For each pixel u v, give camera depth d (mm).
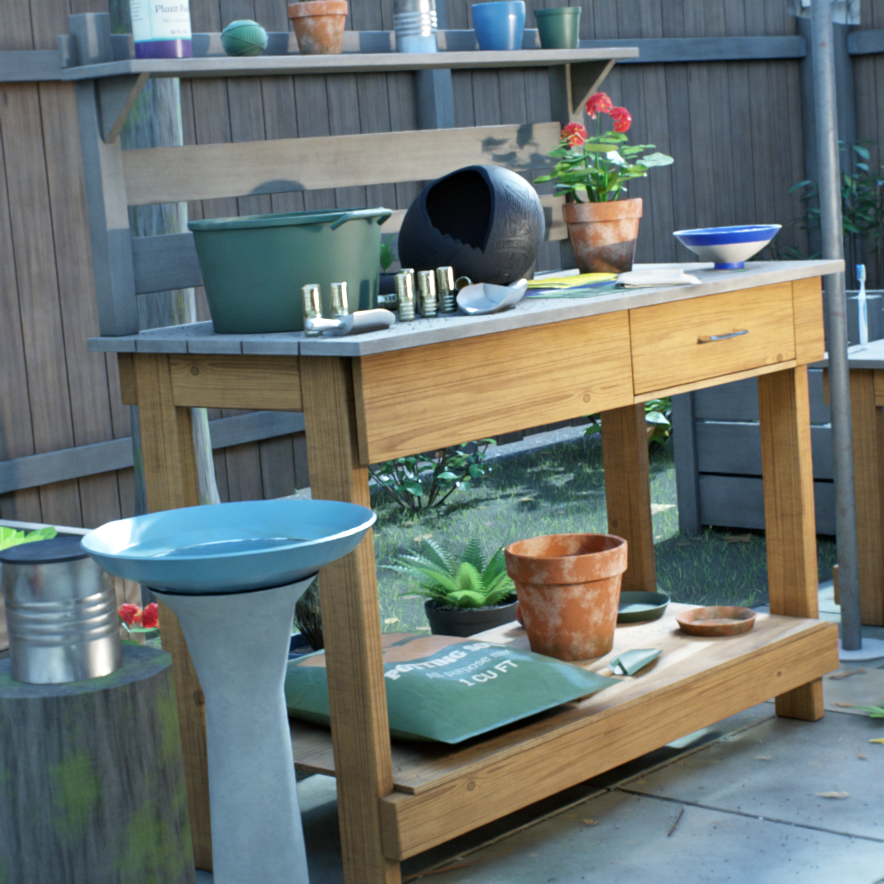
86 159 3185
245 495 6535
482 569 4301
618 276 3616
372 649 2950
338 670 2984
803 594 3804
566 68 3985
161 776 2856
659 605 3978
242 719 2550
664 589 5038
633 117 7940
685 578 5145
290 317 3042
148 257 3269
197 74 3264
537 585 3595
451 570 4339
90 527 6085
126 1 4891
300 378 2947
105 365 6113
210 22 6349
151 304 4980
